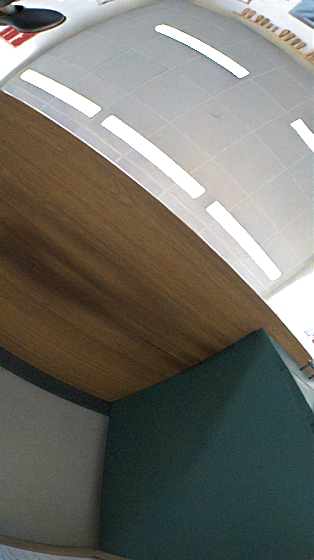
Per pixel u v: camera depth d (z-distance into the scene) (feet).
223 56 3.873
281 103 5.077
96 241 1.330
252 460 0.843
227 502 0.635
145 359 1.860
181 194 6.995
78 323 1.640
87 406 2.016
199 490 0.811
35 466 1.124
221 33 3.170
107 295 1.521
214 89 4.965
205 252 1.389
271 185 6.817
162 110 5.449
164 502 0.811
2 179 1.074
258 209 7.275
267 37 2.894
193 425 1.353
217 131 5.862
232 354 1.701
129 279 1.466
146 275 1.456
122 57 4.062
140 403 1.935
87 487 1.209
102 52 3.815
